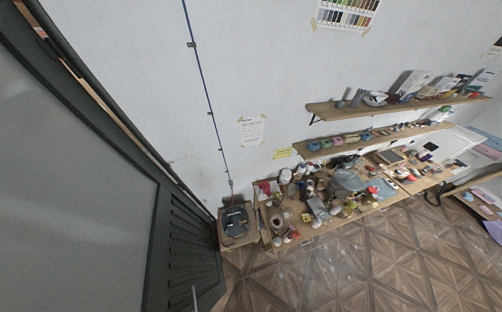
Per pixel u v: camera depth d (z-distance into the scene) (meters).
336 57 0.536
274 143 0.849
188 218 0.909
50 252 0.208
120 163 0.445
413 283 1.282
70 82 0.318
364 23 0.464
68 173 0.276
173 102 0.481
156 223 0.520
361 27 0.471
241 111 0.599
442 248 1.514
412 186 1.180
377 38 0.522
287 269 1.360
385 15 0.462
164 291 0.437
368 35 0.503
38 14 0.244
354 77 0.640
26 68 0.236
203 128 0.606
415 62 0.678
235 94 0.531
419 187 1.174
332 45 0.495
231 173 0.964
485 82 0.889
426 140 1.596
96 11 0.274
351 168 1.303
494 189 1.767
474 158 1.848
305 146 0.877
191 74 0.432
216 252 1.311
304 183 1.087
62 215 0.244
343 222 0.932
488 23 0.608
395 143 1.550
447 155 1.447
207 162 0.793
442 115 1.073
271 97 0.590
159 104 0.471
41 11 0.243
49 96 0.274
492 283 1.254
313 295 1.219
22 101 0.222
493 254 1.453
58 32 0.275
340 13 0.420
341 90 0.679
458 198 1.853
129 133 2.457
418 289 1.247
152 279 0.404
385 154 1.356
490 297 1.175
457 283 1.271
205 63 0.421
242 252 1.457
